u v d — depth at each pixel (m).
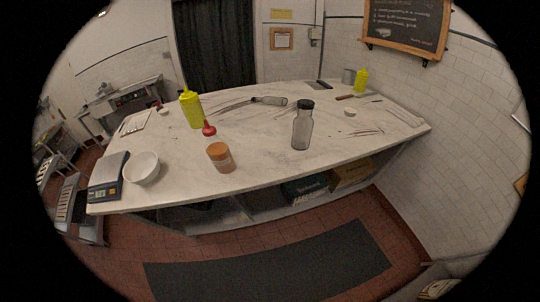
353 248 0.875
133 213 0.441
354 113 0.612
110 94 1.208
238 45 1.876
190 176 0.405
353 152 0.481
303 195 0.893
